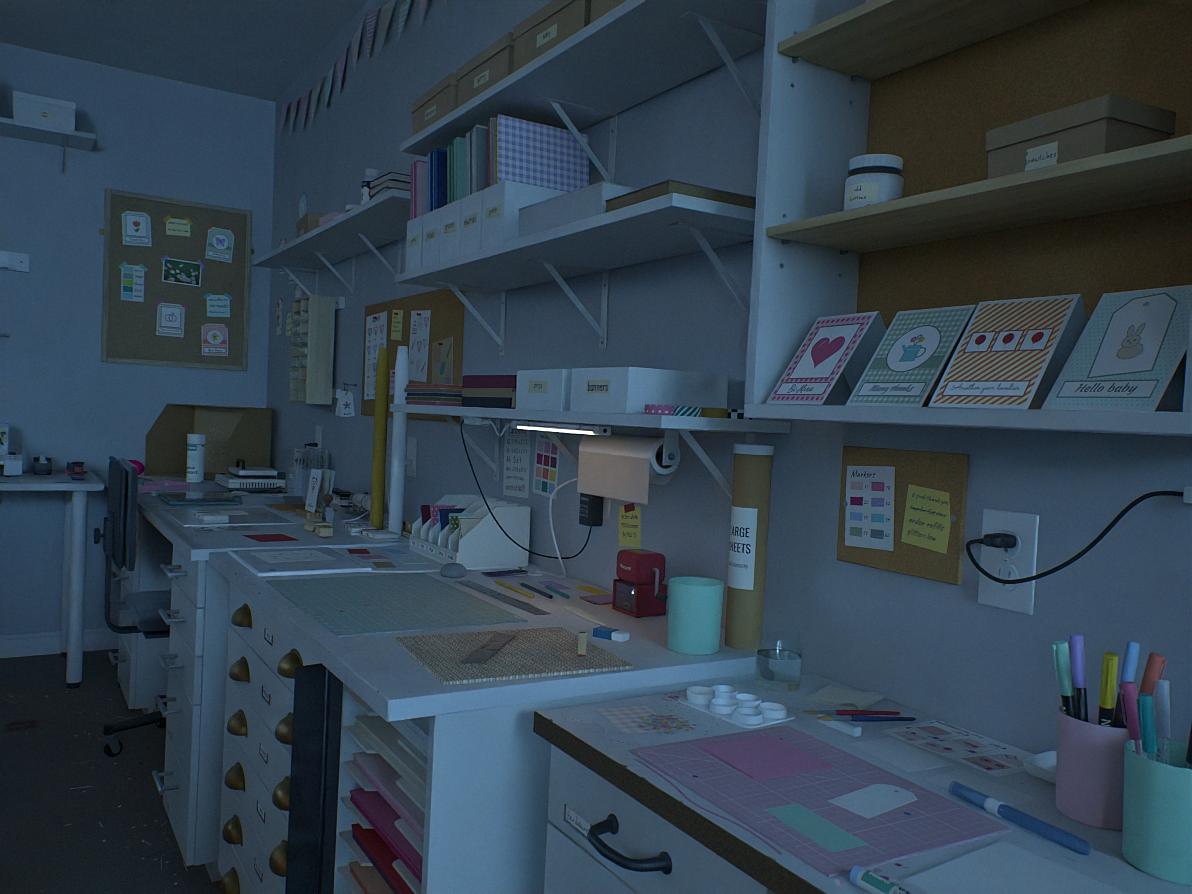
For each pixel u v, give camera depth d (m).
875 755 1.039
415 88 2.812
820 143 1.259
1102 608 1.017
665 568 1.690
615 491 1.614
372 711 1.344
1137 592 0.986
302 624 1.435
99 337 4.020
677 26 1.433
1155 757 0.844
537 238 1.615
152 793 2.640
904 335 1.106
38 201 3.882
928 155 1.215
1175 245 0.957
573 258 1.753
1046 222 1.068
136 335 4.082
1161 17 0.976
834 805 0.892
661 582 1.617
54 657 3.937
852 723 1.110
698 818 0.862
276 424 4.206
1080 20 1.048
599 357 1.897
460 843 1.149
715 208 1.322
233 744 2.009
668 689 1.300
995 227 1.104
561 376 1.584
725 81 1.577
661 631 1.502
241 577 1.792
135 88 4.040
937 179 1.202
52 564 3.979
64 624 3.933
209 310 4.224
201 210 4.187
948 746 1.081
